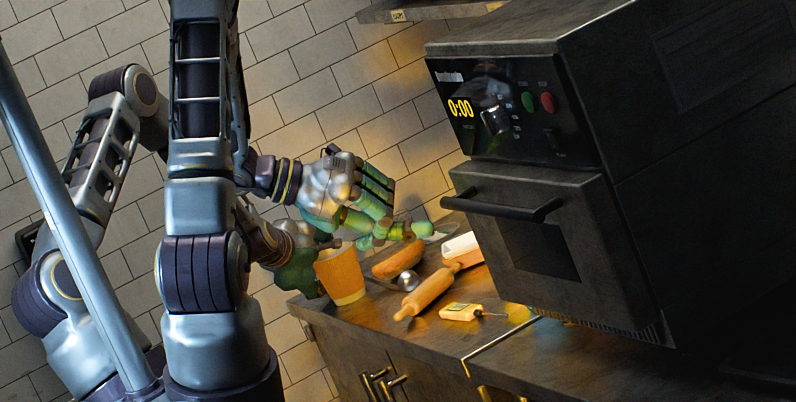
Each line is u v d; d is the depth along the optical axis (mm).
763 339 2715
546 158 2875
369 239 3348
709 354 2828
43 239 3160
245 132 3207
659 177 2774
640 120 2755
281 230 3777
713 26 2792
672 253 2792
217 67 2921
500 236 3080
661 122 2770
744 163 2835
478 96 2995
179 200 2833
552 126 2804
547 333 3229
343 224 3361
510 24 2967
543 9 2977
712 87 2797
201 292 2806
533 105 2816
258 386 2881
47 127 3951
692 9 2781
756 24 2827
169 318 2852
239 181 3265
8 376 3948
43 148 2882
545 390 2993
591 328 3161
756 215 2850
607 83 2729
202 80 2897
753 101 2835
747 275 2850
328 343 4080
